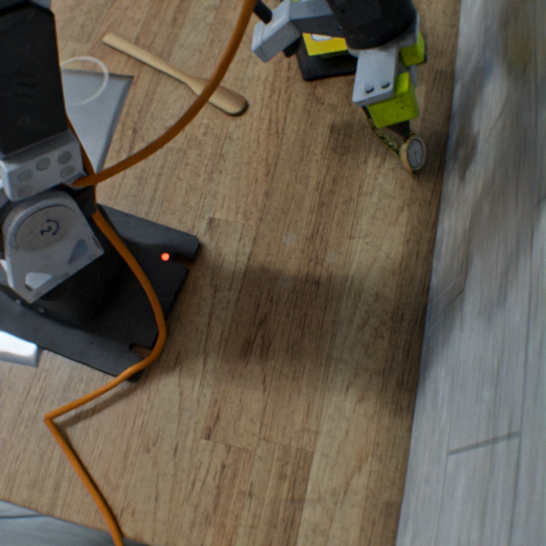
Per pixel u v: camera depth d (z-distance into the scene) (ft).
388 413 1.341
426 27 1.808
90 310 1.360
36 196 1.000
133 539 1.242
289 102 1.693
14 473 1.292
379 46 1.258
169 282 1.439
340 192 1.573
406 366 1.384
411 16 1.242
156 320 1.400
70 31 1.815
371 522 1.250
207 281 1.474
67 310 1.290
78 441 1.321
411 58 1.254
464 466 0.877
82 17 1.839
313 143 1.636
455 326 1.117
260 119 1.670
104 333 1.389
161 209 1.556
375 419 1.336
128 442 1.320
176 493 1.276
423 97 1.697
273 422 1.335
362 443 1.316
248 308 1.444
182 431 1.329
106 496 1.274
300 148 1.630
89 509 1.262
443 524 0.914
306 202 1.562
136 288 1.433
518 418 0.702
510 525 0.646
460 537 0.814
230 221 1.541
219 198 1.569
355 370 1.381
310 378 1.374
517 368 0.743
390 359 1.391
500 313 0.860
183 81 1.712
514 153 0.949
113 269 1.412
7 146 0.875
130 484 1.284
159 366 1.388
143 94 1.709
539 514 0.578
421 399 1.289
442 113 1.674
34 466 1.298
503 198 0.965
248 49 1.773
